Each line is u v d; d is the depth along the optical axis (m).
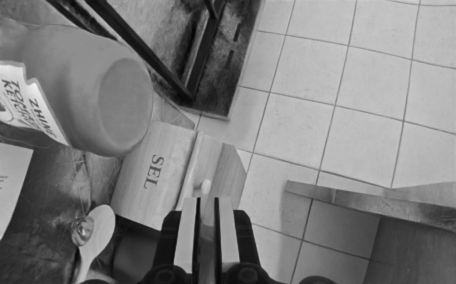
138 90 0.150
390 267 0.419
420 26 0.605
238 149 0.634
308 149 0.602
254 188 0.608
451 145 0.542
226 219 0.097
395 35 0.613
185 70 0.619
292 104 0.629
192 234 0.089
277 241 0.576
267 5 0.693
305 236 0.567
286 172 0.601
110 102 0.131
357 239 0.546
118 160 0.401
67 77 0.117
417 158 0.552
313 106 0.619
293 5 0.681
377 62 0.610
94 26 0.343
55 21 0.247
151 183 0.396
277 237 0.578
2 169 0.231
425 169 0.545
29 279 0.288
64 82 0.117
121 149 0.147
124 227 0.461
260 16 0.651
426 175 0.542
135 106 0.151
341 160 0.584
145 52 0.405
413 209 0.301
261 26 0.685
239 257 0.085
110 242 0.430
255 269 0.075
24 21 0.220
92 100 0.119
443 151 0.543
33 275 0.291
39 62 0.119
